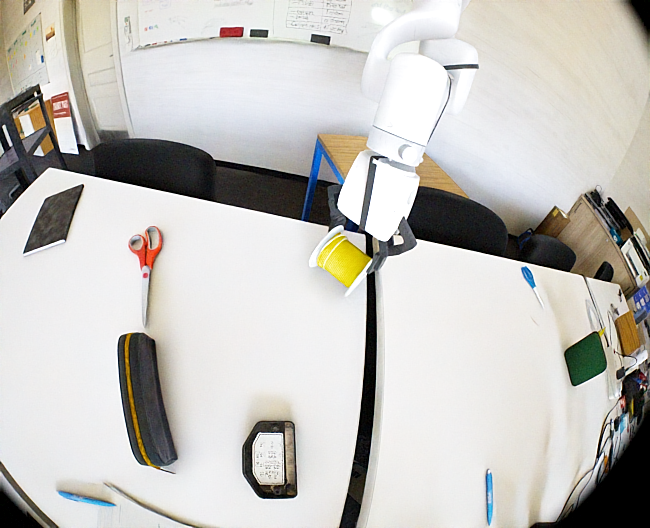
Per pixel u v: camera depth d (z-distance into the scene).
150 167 0.531
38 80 1.174
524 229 1.574
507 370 0.240
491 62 0.821
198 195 0.511
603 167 0.734
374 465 0.165
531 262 0.475
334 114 1.370
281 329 0.319
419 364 0.267
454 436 0.177
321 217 1.547
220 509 0.112
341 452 0.194
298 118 1.437
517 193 1.361
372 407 0.423
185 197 0.491
